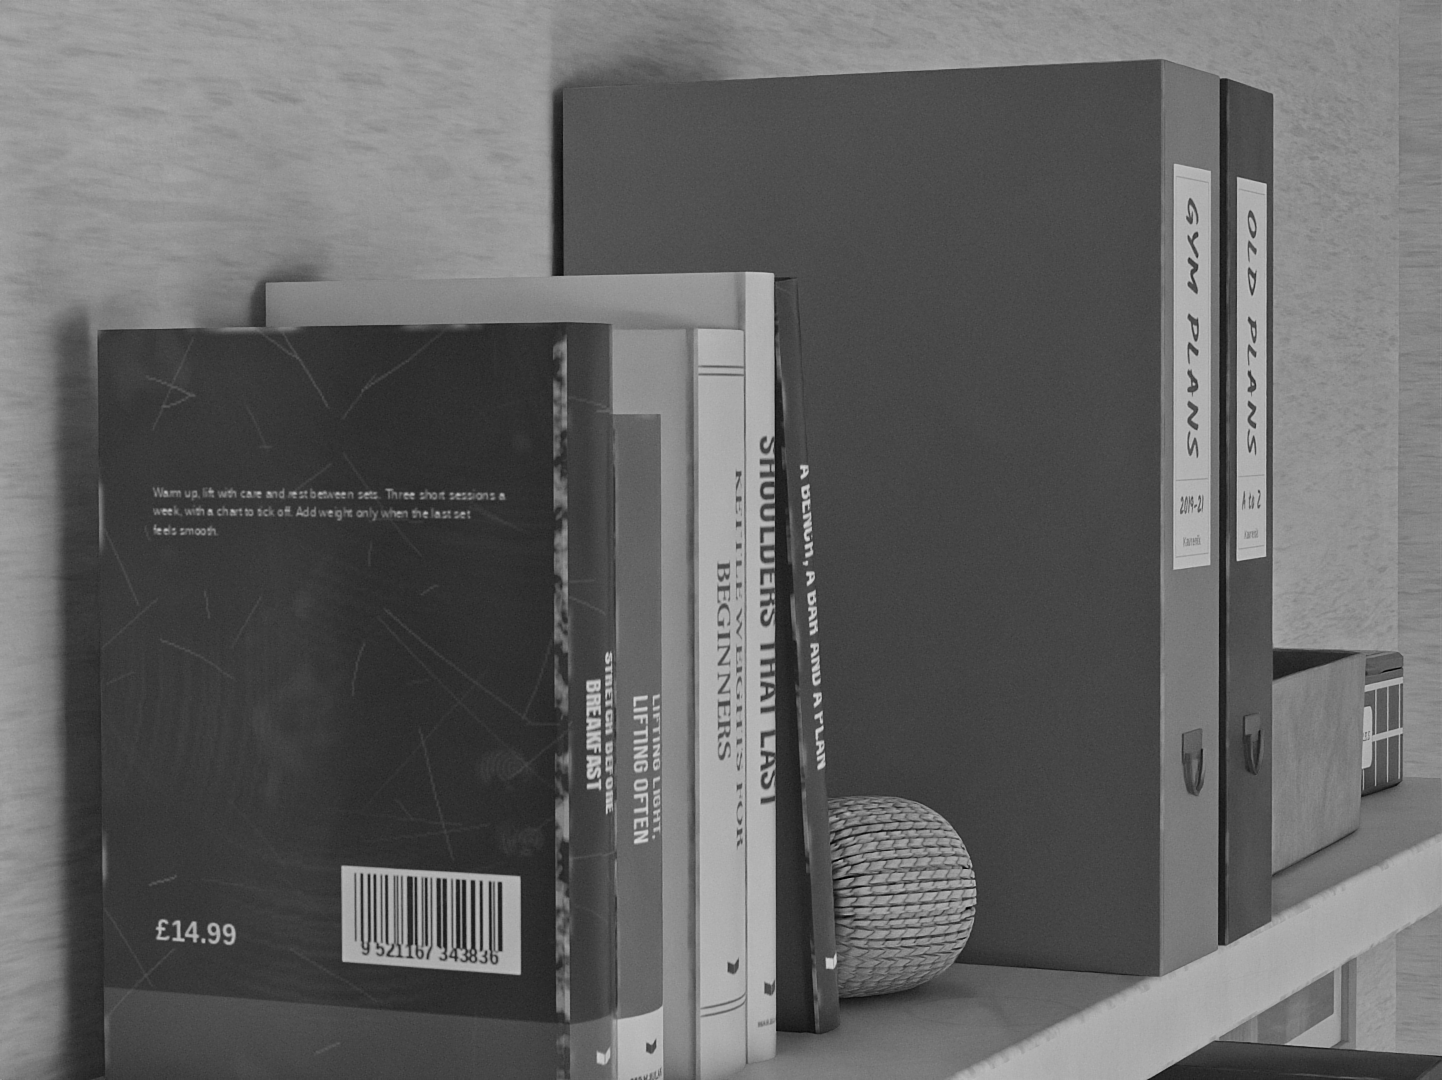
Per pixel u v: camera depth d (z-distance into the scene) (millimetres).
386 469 1074
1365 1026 2771
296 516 1088
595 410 1057
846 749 1407
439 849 1070
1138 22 2198
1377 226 2777
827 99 1402
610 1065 1071
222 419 1098
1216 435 1408
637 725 1088
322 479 1083
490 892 1063
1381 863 1695
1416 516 2844
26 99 1122
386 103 1334
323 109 1291
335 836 1086
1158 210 1342
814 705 1216
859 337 1399
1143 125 1344
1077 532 1361
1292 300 2543
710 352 1137
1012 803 1377
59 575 1142
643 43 1541
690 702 1139
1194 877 1389
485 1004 1065
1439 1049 2850
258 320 1252
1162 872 1352
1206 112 1391
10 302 1116
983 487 1378
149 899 1116
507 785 1059
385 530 1075
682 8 1577
